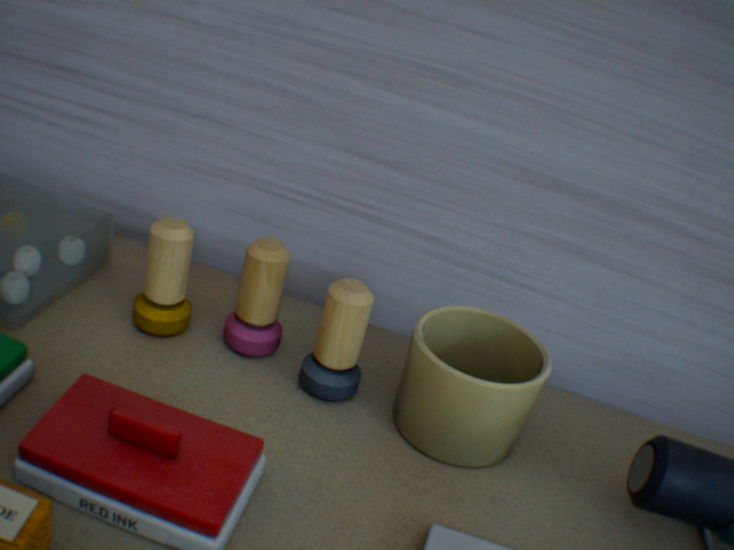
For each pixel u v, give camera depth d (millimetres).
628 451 427
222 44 458
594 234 444
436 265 477
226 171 490
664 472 330
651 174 422
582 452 418
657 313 451
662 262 439
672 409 471
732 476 334
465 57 425
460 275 475
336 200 478
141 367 399
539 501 377
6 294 404
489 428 375
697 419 469
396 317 497
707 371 456
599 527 369
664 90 402
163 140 493
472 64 425
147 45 471
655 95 405
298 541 324
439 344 423
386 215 473
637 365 467
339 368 402
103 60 482
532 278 464
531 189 444
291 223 492
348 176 470
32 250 433
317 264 498
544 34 409
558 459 409
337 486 358
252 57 457
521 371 413
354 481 364
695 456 336
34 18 483
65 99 500
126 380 387
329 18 436
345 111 455
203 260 519
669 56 395
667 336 455
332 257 493
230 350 429
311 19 439
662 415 475
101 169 513
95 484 302
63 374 379
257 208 494
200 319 447
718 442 453
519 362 414
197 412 380
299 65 451
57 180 526
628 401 477
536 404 448
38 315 414
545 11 404
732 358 448
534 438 420
